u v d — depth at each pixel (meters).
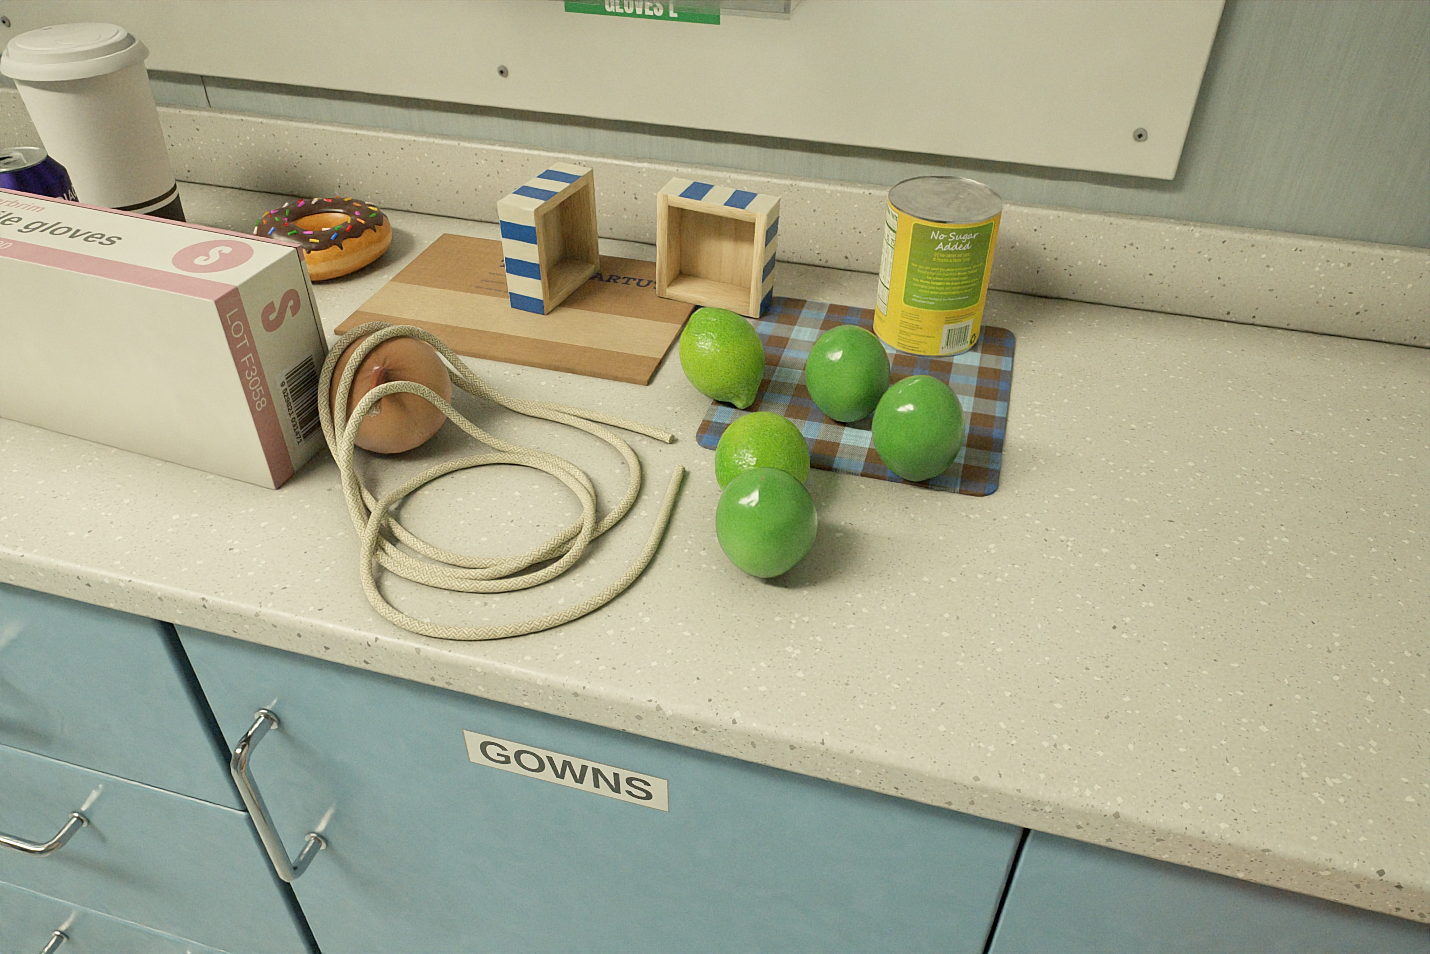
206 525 0.584
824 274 0.829
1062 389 0.700
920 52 0.722
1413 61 0.655
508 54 0.806
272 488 0.609
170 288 0.542
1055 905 0.521
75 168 0.756
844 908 0.575
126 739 0.693
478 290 0.795
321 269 0.794
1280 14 0.660
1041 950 0.547
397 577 0.552
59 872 0.874
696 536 0.580
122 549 0.568
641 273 0.819
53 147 0.750
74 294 0.567
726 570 0.558
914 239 0.680
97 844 0.815
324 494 0.607
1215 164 0.724
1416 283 0.719
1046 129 0.729
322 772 0.646
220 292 0.539
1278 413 0.679
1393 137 0.684
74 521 0.586
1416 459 0.641
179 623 0.560
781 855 0.561
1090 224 0.756
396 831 0.666
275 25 0.846
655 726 0.497
